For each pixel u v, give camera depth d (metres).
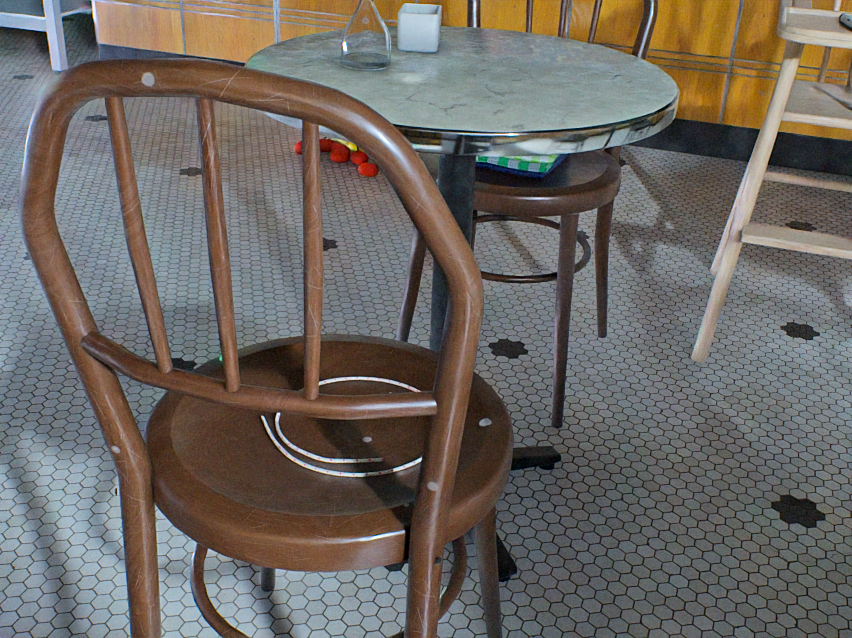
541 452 1.748
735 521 1.656
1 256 2.469
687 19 3.316
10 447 1.750
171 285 2.365
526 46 1.502
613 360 2.134
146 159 3.186
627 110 1.193
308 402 0.778
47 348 2.069
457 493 0.953
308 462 0.993
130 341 2.112
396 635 1.023
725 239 2.495
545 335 2.223
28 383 1.943
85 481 1.673
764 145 1.965
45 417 1.839
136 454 0.936
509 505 1.667
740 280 2.545
